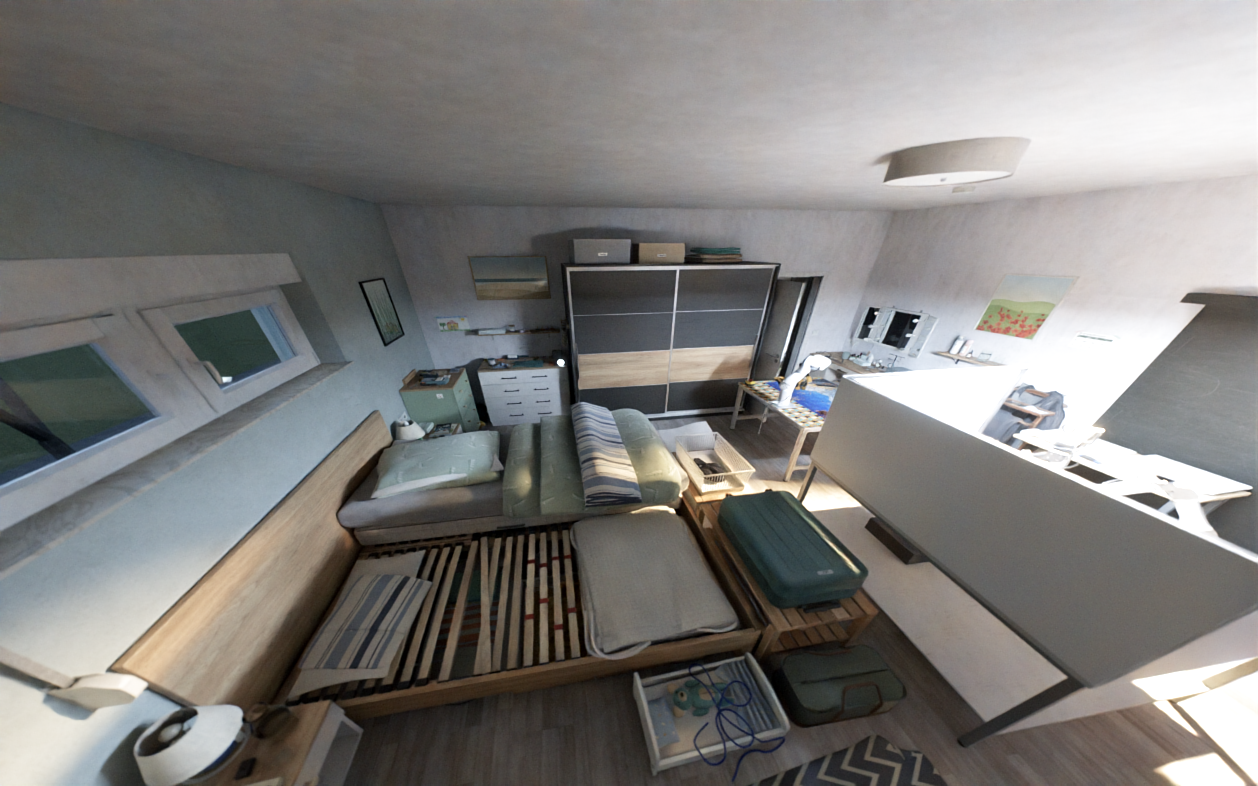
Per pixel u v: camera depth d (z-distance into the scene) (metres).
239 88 0.869
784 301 3.618
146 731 1.046
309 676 1.482
